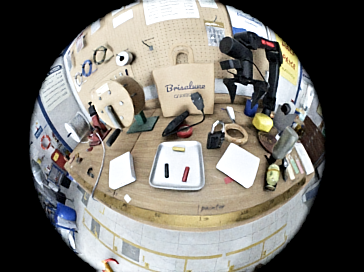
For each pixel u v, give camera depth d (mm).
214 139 227
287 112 145
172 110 411
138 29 141
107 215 720
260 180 152
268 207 94
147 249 447
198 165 222
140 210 158
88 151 374
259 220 437
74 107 447
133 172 225
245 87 385
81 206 707
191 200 167
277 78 125
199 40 217
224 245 391
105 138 424
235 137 272
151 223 137
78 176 239
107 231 531
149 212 154
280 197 90
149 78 418
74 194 857
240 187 160
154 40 225
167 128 287
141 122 401
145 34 182
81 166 290
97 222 590
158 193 188
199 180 193
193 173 209
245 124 314
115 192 194
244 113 373
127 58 254
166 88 326
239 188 159
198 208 152
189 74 271
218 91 460
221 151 244
